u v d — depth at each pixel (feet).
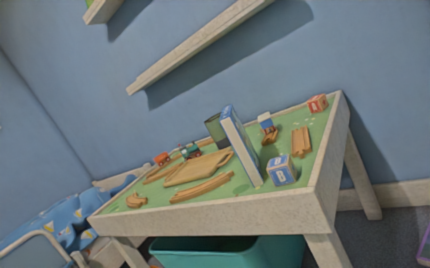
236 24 2.551
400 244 2.321
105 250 3.593
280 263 2.237
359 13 2.131
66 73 4.631
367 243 2.496
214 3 2.691
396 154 2.510
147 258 4.368
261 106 2.997
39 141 5.473
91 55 4.056
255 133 2.669
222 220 1.590
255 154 1.848
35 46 4.709
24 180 5.097
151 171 3.368
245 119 3.193
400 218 2.571
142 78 3.292
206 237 3.480
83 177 5.990
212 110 3.382
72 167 5.857
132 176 4.698
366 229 2.652
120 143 4.839
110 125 4.721
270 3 2.414
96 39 3.827
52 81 4.994
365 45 2.214
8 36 4.999
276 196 1.279
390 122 2.402
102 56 3.940
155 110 3.925
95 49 3.943
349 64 2.342
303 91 2.670
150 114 4.026
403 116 2.327
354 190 2.867
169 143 4.131
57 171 5.595
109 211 2.737
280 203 1.286
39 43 4.602
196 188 1.940
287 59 2.596
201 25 2.883
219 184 1.849
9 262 2.727
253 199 1.369
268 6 2.448
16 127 5.219
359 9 2.119
